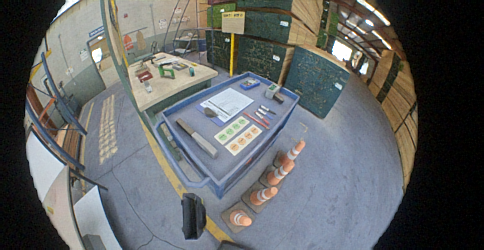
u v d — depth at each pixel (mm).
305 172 1173
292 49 1744
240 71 2630
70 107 1454
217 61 3049
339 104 2283
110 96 2495
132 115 1885
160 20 2958
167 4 2623
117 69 501
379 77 3042
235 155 481
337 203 767
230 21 1827
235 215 786
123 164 1211
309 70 1545
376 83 3671
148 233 687
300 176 1148
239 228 806
